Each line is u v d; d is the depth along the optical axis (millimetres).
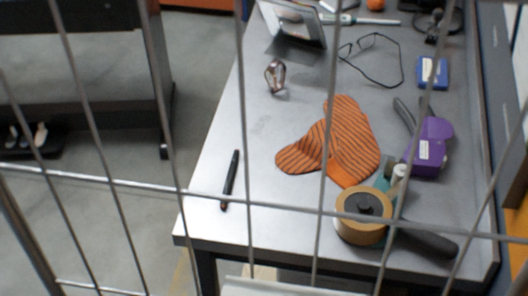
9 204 793
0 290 2041
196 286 875
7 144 2414
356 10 1634
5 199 783
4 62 2916
